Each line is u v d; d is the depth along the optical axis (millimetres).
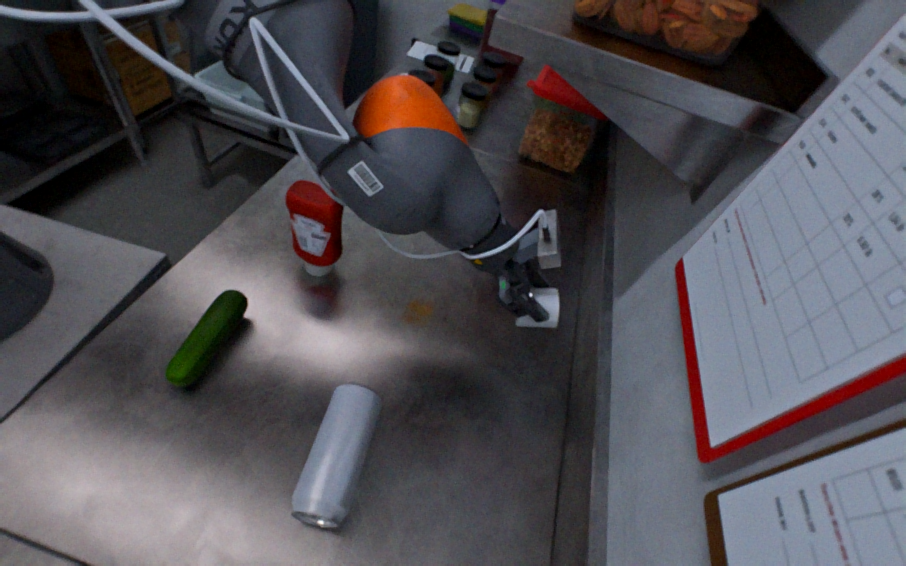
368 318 678
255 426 536
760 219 342
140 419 514
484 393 633
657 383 455
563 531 505
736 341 318
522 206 965
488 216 493
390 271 753
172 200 1935
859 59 332
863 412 232
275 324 637
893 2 318
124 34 235
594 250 822
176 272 660
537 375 674
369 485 519
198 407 537
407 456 550
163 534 447
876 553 181
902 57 261
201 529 456
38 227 726
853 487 200
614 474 476
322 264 682
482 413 612
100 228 1752
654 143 496
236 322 594
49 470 462
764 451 287
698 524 323
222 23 348
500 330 718
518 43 392
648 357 496
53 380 522
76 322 631
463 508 524
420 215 431
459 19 1612
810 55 380
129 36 236
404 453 552
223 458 505
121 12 310
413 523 502
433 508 517
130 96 1971
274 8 341
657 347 484
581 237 934
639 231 676
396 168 399
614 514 446
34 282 628
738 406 292
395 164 401
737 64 438
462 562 486
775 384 267
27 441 475
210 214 1927
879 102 266
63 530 432
